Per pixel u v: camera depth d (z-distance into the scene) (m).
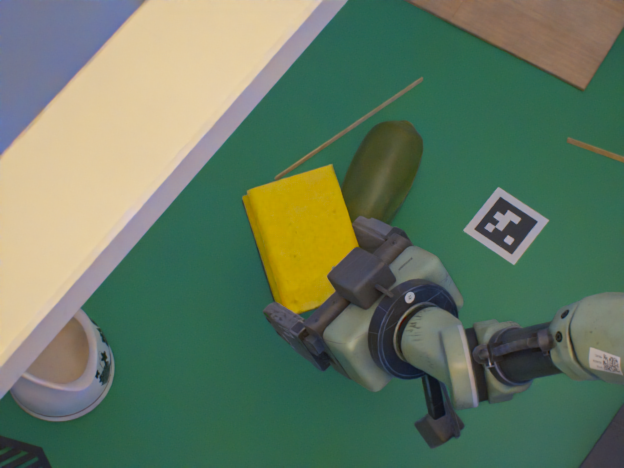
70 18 1.342
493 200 1.516
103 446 1.413
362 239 1.215
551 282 1.479
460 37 1.595
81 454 1.409
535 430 1.417
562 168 1.530
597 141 1.543
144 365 1.445
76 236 0.380
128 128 0.392
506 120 1.553
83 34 1.378
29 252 0.378
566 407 1.426
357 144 1.543
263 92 0.411
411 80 1.573
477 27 1.595
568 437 1.414
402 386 1.435
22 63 1.316
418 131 1.549
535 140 1.544
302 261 1.201
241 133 1.549
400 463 1.404
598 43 1.586
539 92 1.567
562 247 1.494
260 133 1.549
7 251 0.378
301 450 1.410
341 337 1.113
